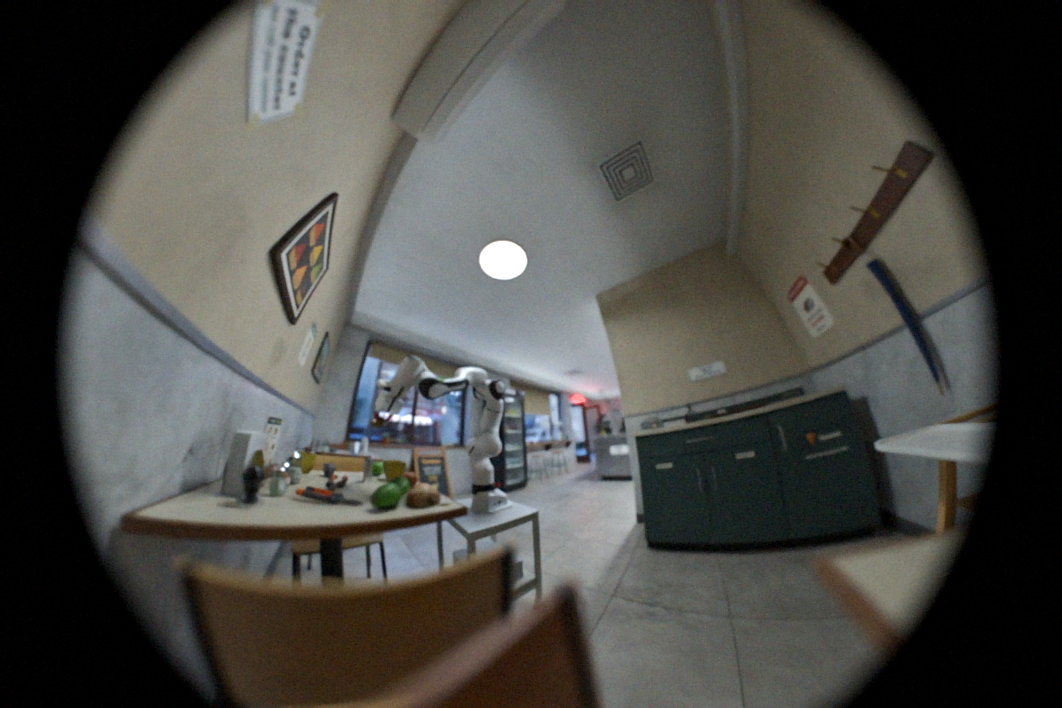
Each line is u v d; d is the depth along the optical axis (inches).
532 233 63.20
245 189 5.17
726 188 37.47
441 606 4.90
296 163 8.26
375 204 38.31
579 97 24.54
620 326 82.92
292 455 15.38
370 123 13.59
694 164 34.13
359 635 2.75
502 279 84.50
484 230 60.85
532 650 2.83
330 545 13.53
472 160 38.62
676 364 62.83
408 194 44.44
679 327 64.78
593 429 300.14
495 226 59.72
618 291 87.75
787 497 20.49
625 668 9.76
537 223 59.40
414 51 7.93
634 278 83.17
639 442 48.88
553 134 33.20
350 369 84.86
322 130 8.17
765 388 39.99
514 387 194.55
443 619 4.70
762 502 23.86
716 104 18.27
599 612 20.87
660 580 25.15
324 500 12.53
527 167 41.63
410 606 4.24
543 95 24.59
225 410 9.86
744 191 31.05
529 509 32.05
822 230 15.31
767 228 30.55
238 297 9.25
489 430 37.21
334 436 70.04
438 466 92.91
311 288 25.89
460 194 47.62
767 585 12.66
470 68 12.57
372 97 9.98
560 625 3.74
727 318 52.46
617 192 47.02
